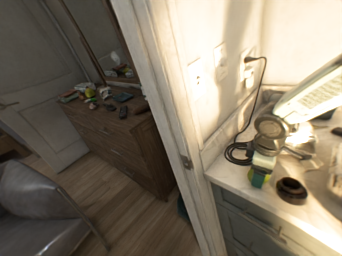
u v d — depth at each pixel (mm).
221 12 583
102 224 1626
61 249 1153
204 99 619
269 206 543
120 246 1438
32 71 2038
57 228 1174
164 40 435
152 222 1514
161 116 565
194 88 559
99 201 1840
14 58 1950
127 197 1786
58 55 2175
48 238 1141
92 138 1930
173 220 1481
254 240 767
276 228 630
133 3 409
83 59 2188
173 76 480
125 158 1532
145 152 1250
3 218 1364
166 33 433
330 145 665
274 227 634
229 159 709
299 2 721
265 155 482
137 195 1773
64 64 2228
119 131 1259
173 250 1315
